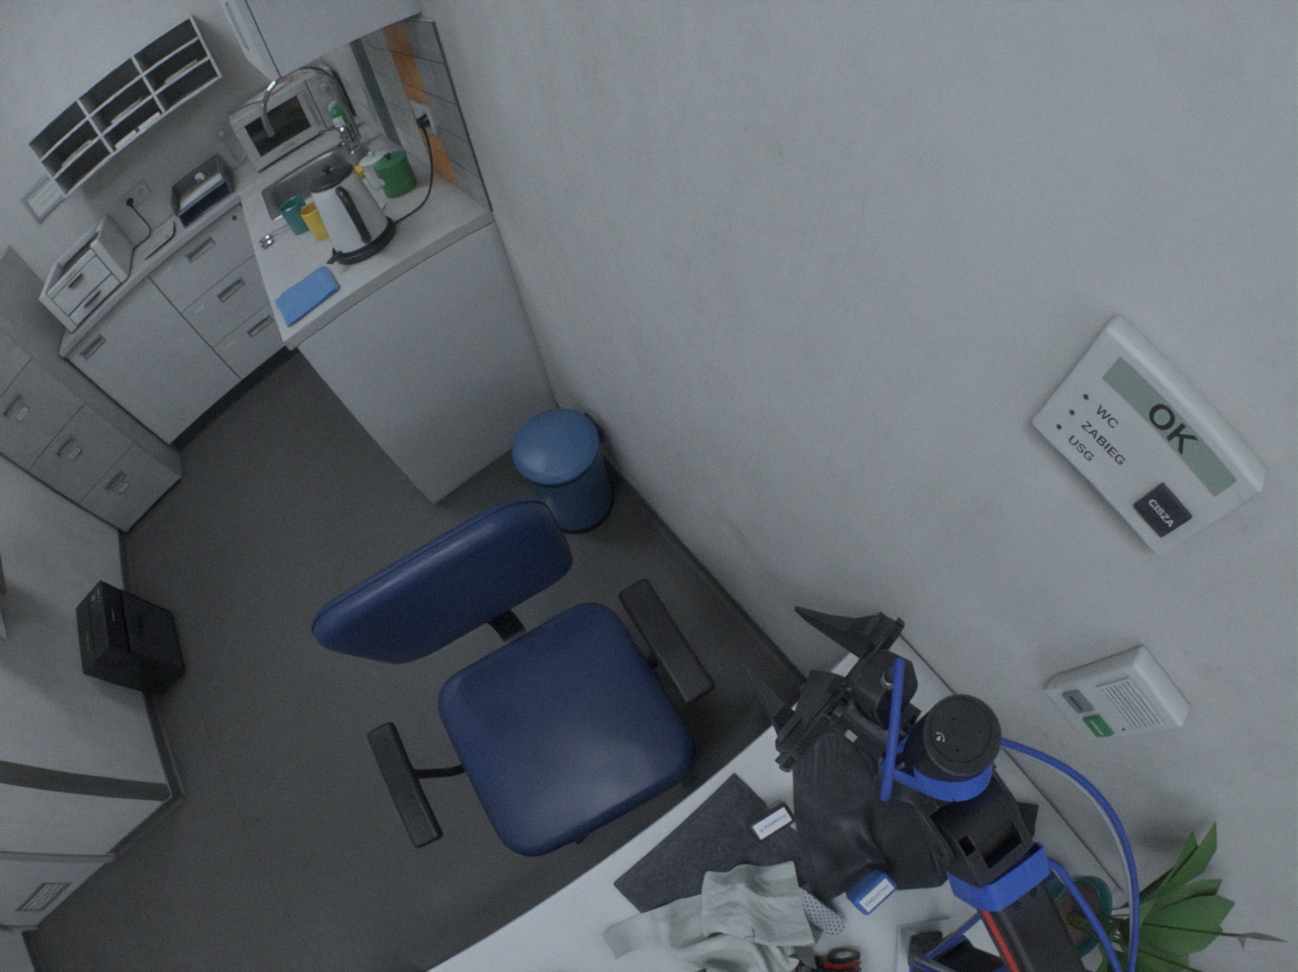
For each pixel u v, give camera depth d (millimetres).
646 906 666
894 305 445
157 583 1780
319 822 1364
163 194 1492
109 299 1350
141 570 1816
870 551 760
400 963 1163
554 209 891
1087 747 526
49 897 982
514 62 635
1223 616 279
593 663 1097
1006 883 292
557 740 1031
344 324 1114
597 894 681
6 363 1001
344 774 1437
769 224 508
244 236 1664
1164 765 401
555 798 980
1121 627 398
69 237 1241
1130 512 310
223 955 1110
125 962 1008
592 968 626
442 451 1679
